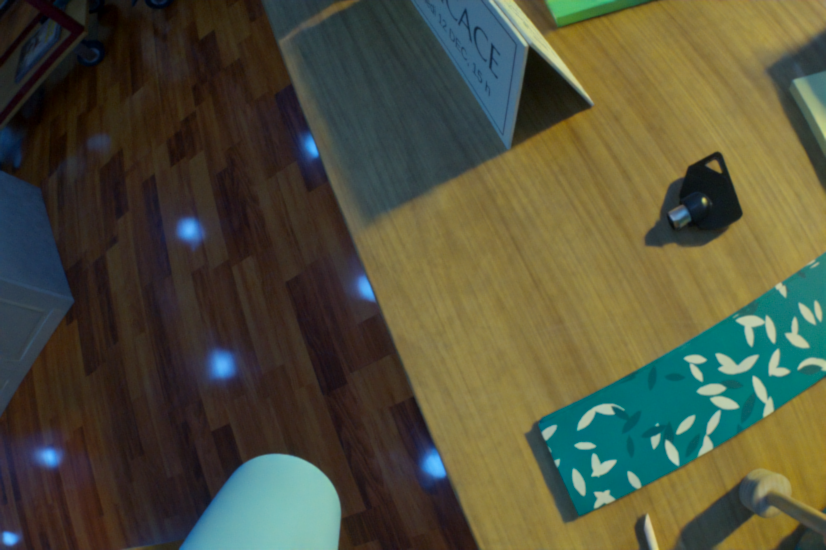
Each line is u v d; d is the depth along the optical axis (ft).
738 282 0.750
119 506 4.151
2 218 4.697
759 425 0.685
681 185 0.820
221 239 4.359
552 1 0.954
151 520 3.983
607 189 0.867
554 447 0.782
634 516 0.725
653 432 0.732
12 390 5.080
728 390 0.703
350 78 1.120
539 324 0.857
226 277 4.242
